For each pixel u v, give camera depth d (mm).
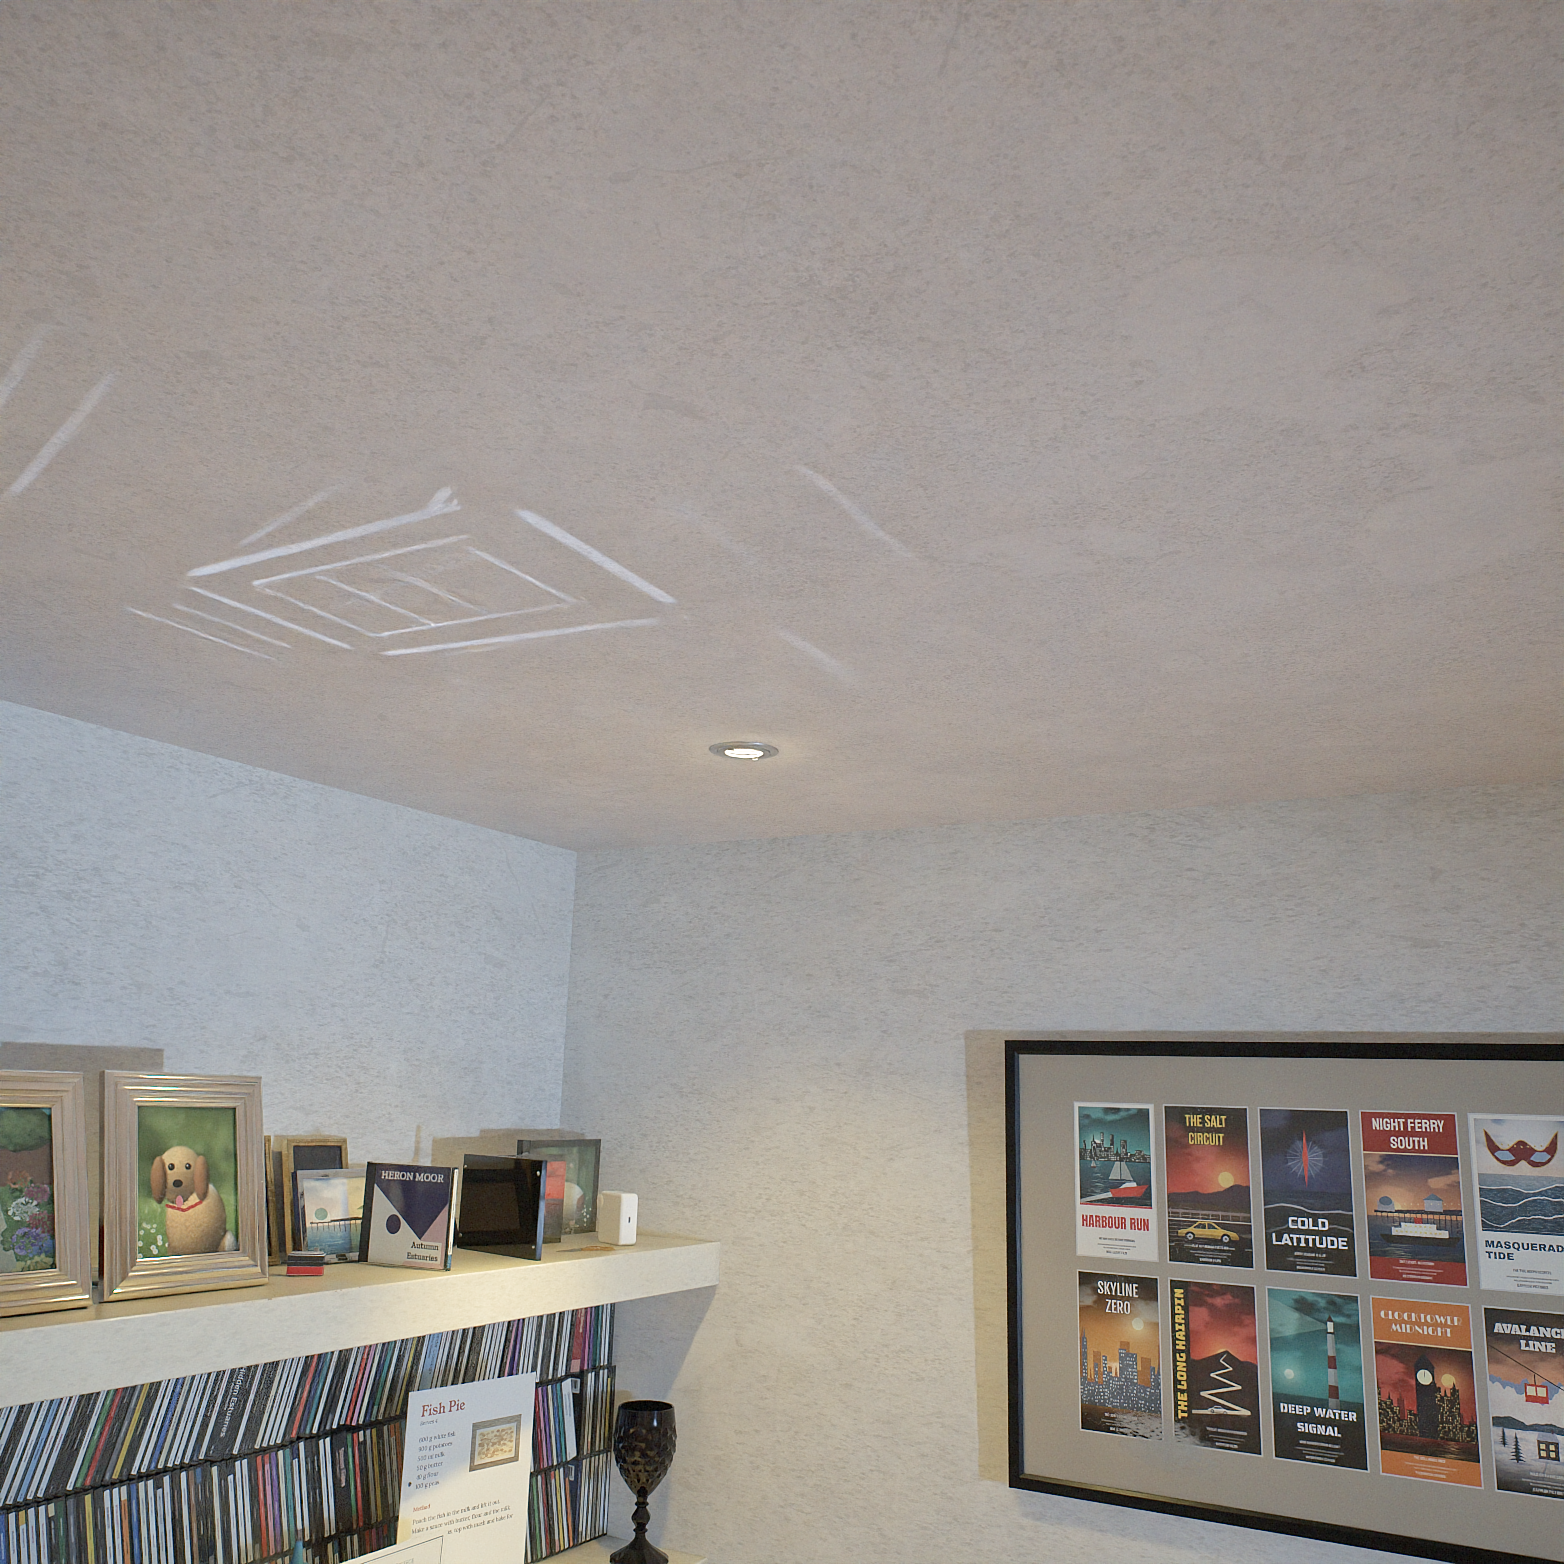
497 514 1065
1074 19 564
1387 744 1635
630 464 974
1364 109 609
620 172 666
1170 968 1967
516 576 1192
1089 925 2037
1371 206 673
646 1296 2050
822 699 1526
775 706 1559
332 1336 1552
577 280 756
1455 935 1797
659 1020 2372
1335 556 1094
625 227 708
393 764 1897
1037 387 852
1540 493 973
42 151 665
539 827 2312
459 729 1702
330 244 731
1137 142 634
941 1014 2123
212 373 867
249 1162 1601
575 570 1174
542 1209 1912
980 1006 2095
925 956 2155
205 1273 1513
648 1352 2253
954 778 1873
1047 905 2075
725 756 1774
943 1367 2011
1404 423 882
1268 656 1336
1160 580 1154
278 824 1964
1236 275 732
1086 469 959
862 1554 2014
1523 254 707
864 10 563
